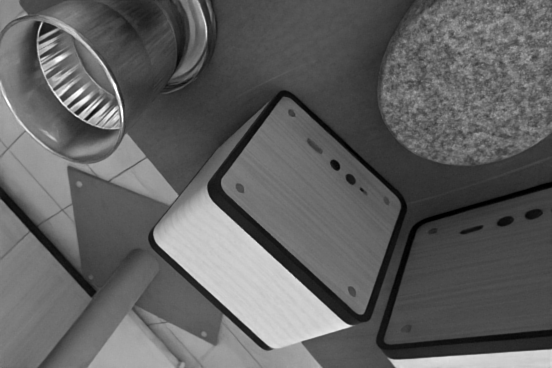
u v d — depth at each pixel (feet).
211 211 0.705
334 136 0.846
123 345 6.255
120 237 5.706
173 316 6.131
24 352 5.965
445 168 0.789
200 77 0.937
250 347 5.704
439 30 0.590
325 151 0.821
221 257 0.755
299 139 0.806
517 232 0.687
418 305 0.711
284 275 0.703
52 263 6.511
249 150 0.744
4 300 6.015
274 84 0.862
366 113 0.805
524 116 0.596
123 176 5.074
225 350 6.037
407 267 0.792
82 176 5.387
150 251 5.549
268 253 0.694
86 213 5.788
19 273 6.220
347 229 0.758
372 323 1.081
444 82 0.621
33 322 6.136
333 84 0.805
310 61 0.803
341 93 0.807
